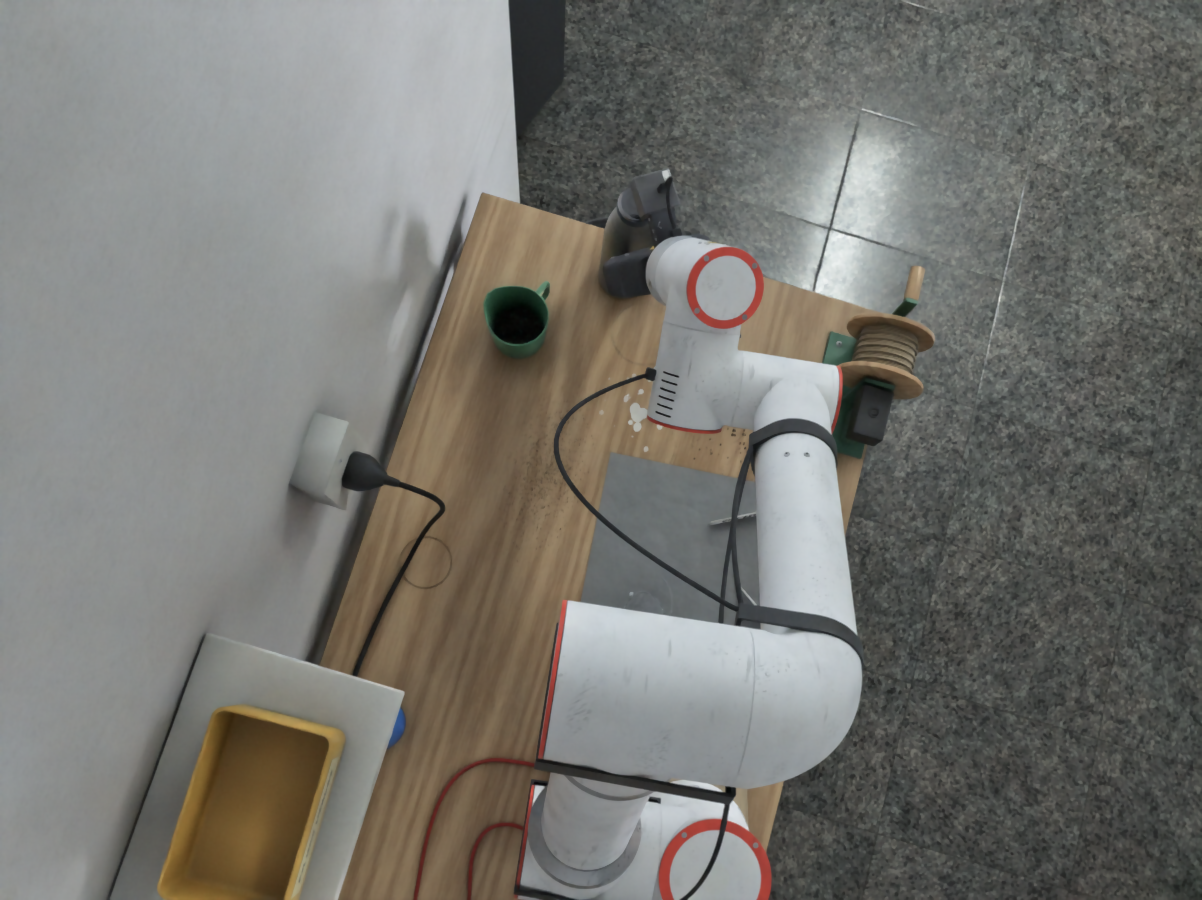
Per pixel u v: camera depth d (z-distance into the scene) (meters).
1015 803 2.153
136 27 0.522
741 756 0.720
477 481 1.347
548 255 1.413
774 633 0.804
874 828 2.126
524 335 1.376
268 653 0.894
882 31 2.485
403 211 1.134
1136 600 2.253
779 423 0.983
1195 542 2.287
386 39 0.908
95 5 0.483
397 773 1.271
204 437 0.770
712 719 0.715
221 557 0.885
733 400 1.036
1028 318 2.365
